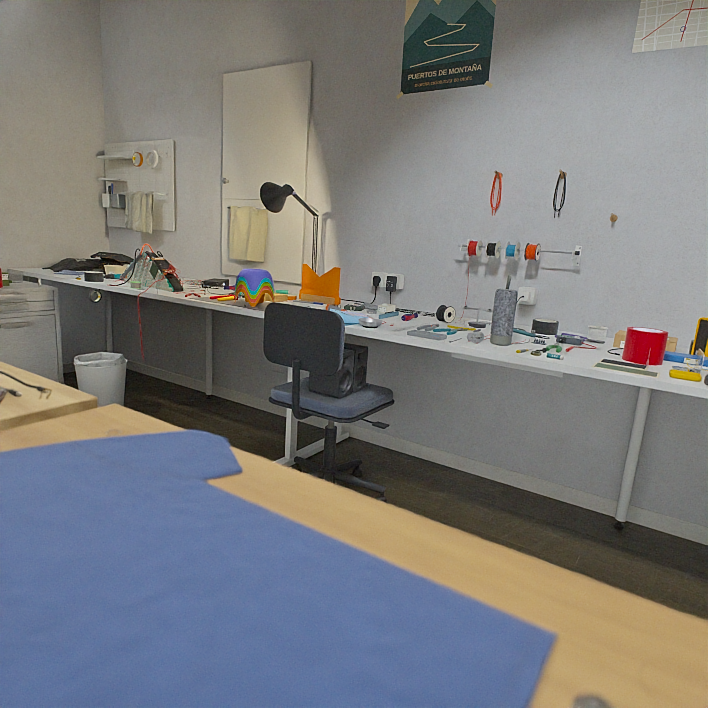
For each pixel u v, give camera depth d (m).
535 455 2.336
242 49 2.895
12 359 2.889
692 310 1.931
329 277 2.511
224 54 2.971
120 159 3.592
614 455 2.155
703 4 1.781
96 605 0.416
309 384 2.038
